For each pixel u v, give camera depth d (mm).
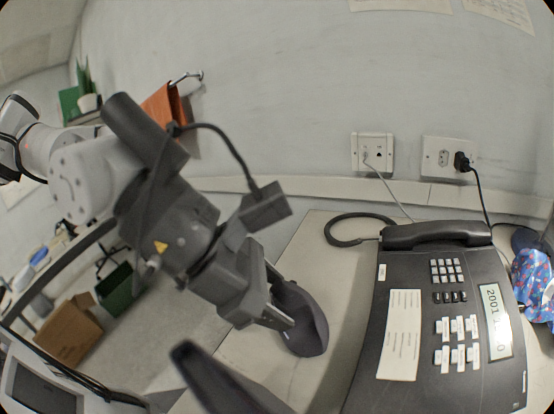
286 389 145
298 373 160
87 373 493
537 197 138
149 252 134
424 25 157
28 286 290
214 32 331
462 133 227
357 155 334
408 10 154
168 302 1115
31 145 83
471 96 181
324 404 121
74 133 123
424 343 121
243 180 522
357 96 302
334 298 243
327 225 377
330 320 214
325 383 143
